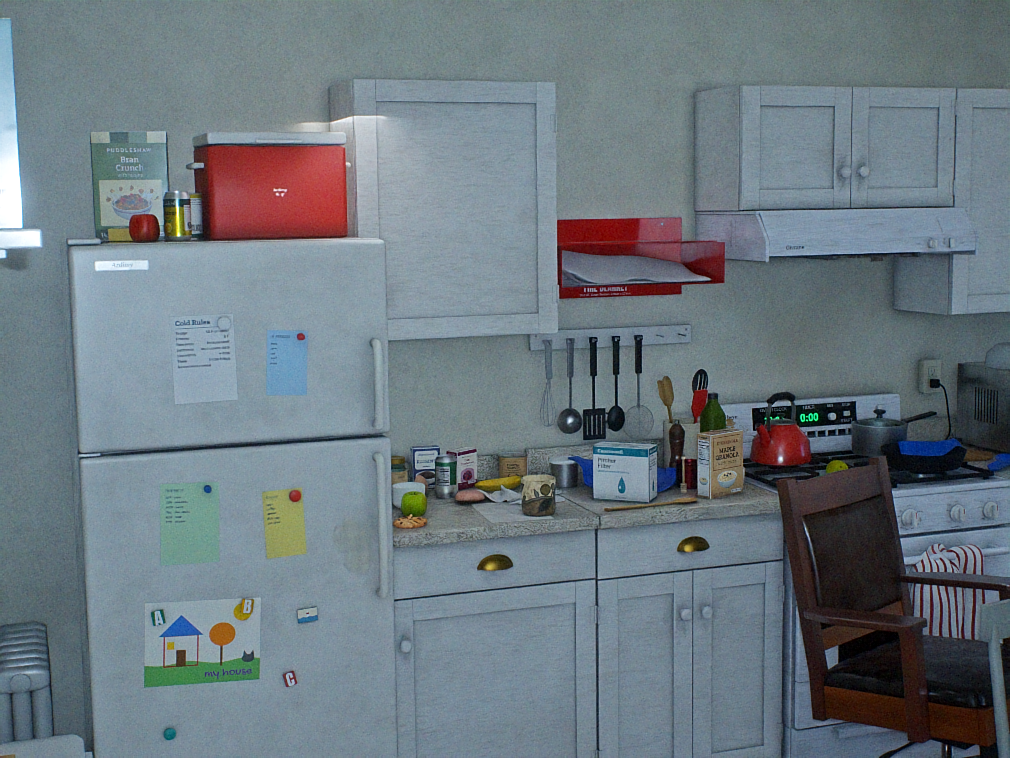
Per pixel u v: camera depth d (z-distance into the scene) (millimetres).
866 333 4813
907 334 4868
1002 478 4300
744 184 4236
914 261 4706
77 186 3909
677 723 4053
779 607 4123
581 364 4474
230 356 3370
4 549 3953
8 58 1435
